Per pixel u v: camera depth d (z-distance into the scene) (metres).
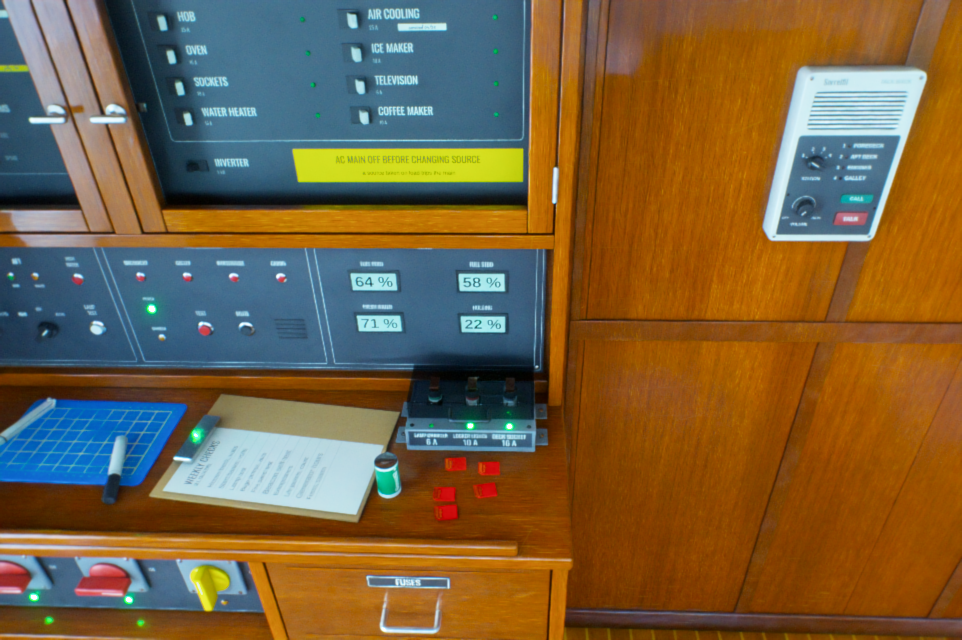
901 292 1.220
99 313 1.172
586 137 1.082
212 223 1.013
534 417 1.097
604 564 1.686
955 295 1.219
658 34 0.996
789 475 1.482
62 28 0.864
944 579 1.662
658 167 1.109
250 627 1.144
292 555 0.956
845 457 1.450
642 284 1.234
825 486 1.501
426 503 1.018
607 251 1.199
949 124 1.051
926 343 1.279
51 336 1.194
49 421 1.173
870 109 1.011
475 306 1.131
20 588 1.077
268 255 1.093
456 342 1.174
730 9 0.973
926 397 1.350
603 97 1.051
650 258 1.203
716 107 1.051
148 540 0.954
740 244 1.180
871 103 1.005
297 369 1.229
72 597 1.160
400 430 1.137
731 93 1.039
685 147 1.089
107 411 1.191
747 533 1.599
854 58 1.003
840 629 1.778
